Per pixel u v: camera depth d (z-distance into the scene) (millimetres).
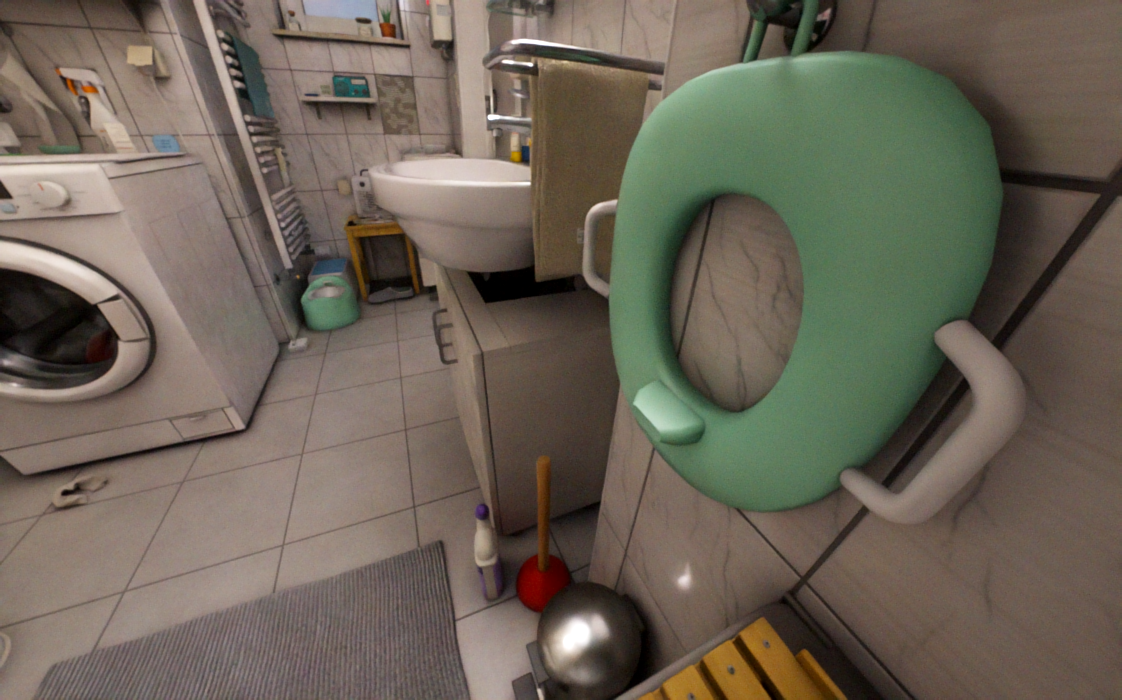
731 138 221
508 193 461
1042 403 145
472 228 502
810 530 266
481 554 685
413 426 1245
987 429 127
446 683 642
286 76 1706
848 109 159
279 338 1656
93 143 1087
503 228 497
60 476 965
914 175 143
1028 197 138
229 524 886
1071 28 119
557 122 398
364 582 789
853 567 237
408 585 791
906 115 142
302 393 1362
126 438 1007
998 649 170
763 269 266
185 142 1186
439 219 492
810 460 215
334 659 660
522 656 693
